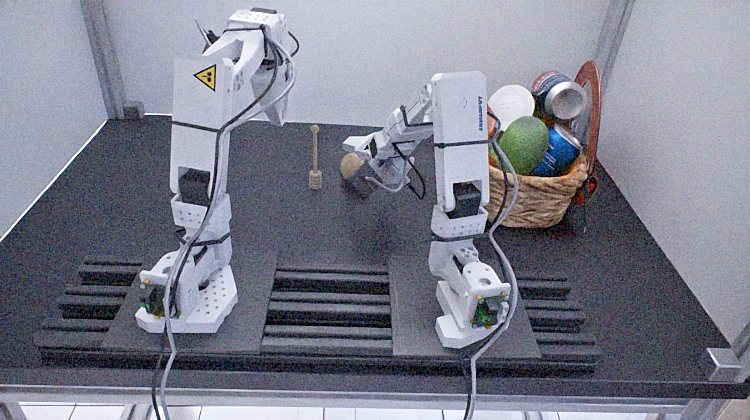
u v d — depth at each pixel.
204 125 0.527
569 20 0.953
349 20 0.941
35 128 0.773
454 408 0.630
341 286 0.661
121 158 0.893
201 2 0.916
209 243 0.559
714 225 0.688
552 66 1.002
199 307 0.566
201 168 0.538
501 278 0.663
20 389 0.593
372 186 0.714
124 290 0.606
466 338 0.562
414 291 0.632
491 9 0.937
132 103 1.004
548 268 0.742
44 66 0.789
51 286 0.644
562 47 0.981
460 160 0.551
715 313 0.679
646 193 0.848
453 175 0.552
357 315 0.610
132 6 0.916
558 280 0.684
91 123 0.940
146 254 0.704
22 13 0.730
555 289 0.668
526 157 0.751
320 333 0.578
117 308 0.592
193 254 0.558
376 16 0.938
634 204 0.882
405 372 0.580
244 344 0.549
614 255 0.778
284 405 0.616
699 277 0.713
